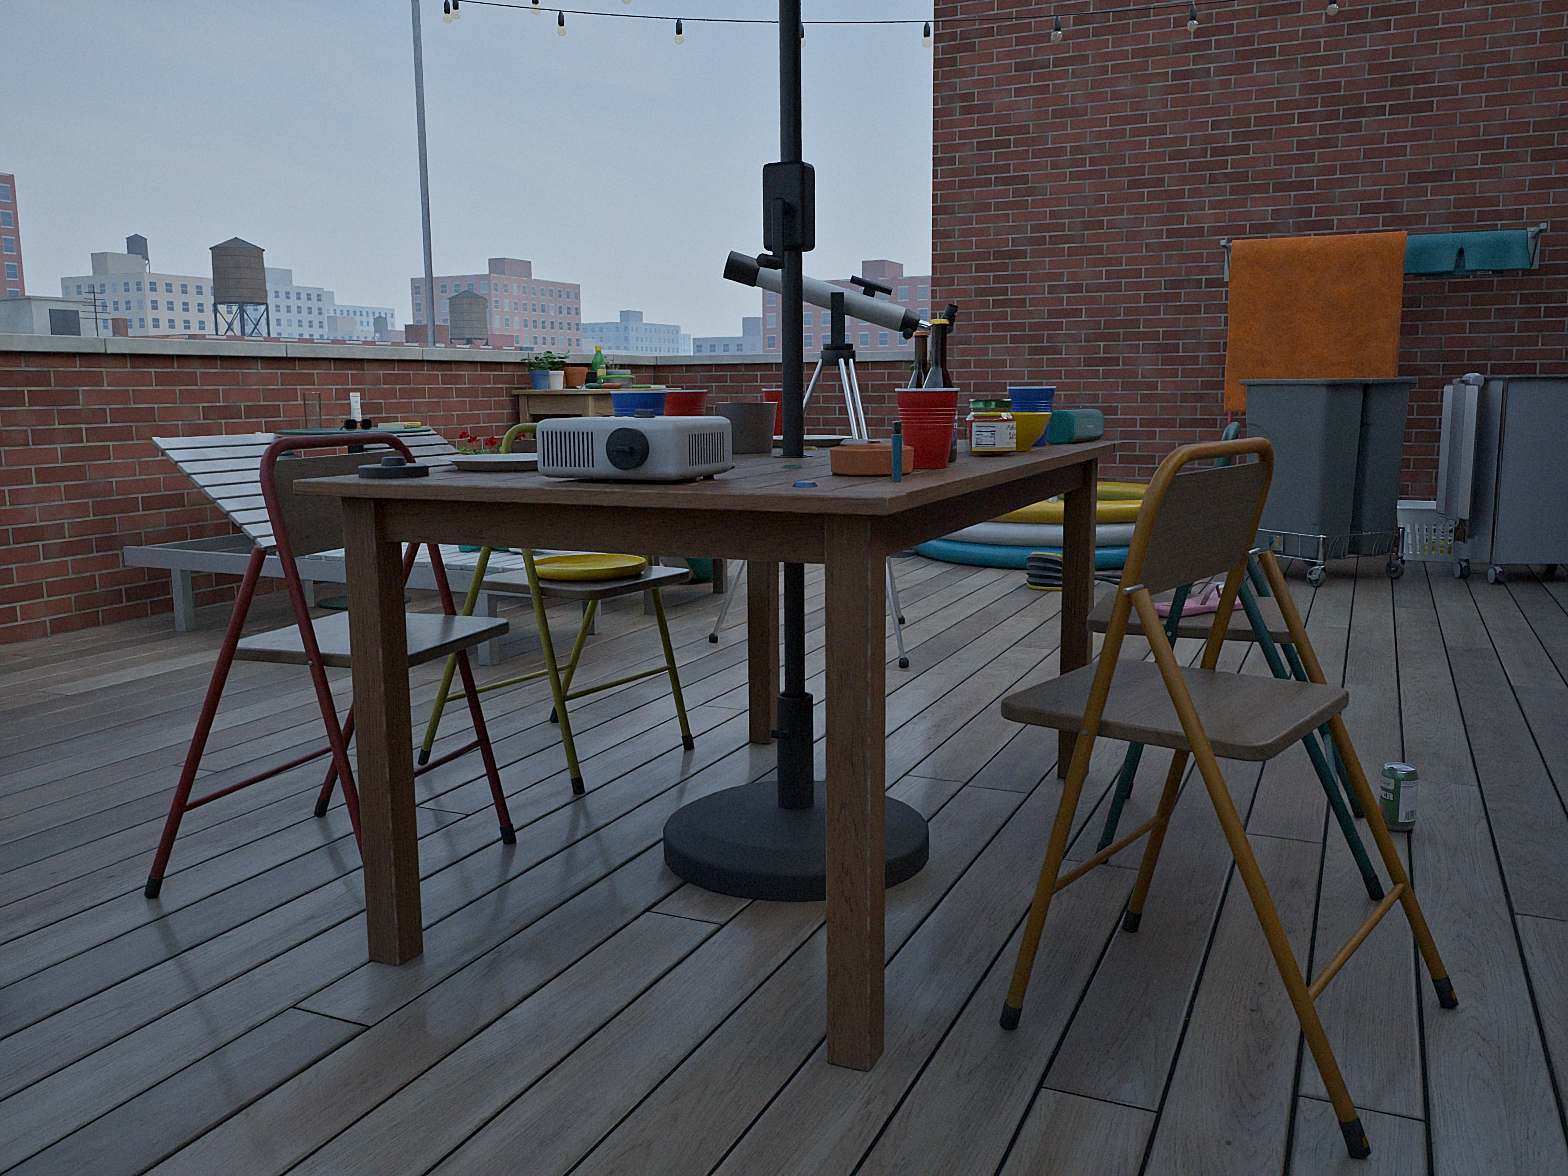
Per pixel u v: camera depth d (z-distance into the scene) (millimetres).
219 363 5290
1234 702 1723
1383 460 5583
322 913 2172
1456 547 5720
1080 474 2731
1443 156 6442
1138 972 1927
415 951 1998
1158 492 1540
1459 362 6540
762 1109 1575
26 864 2416
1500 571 5500
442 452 5872
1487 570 5945
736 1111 1567
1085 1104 1574
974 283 7512
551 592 2792
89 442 4774
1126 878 2291
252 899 2234
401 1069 1670
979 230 7457
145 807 2736
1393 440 5589
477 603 4088
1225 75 6803
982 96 7343
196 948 2040
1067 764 2862
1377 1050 1695
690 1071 1659
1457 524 5652
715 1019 1795
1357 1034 1737
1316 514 5491
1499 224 6384
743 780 2882
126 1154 1490
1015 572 6029
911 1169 1448
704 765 3000
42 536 4626
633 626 4756
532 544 1775
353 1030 1773
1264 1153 1471
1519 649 4202
